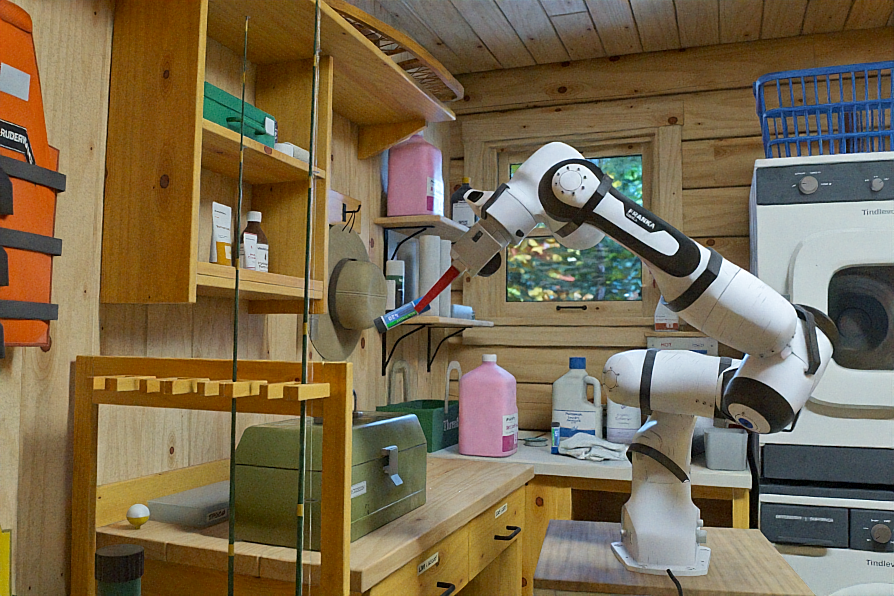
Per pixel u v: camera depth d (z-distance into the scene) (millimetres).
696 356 1328
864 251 1792
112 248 1291
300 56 1685
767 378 1066
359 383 2233
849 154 1848
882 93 2448
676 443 1371
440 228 2405
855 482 1805
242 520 1198
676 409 1332
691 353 1437
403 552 1195
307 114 1681
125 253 1280
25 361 1154
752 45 2616
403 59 2562
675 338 2530
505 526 1794
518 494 1908
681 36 2586
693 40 2618
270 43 1611
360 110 2081
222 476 1584
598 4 2354
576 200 1073
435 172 2328
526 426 2840
